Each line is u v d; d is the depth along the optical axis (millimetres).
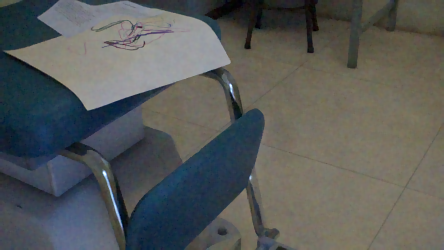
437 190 1500
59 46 943
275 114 1899
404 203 1455
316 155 1668
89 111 814
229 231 1324
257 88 2081
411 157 1644
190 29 1022
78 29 999
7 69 871
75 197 1013
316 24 2580
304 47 2424
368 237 1345
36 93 798
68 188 1018
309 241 1338
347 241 1334
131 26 980
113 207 812
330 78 2139
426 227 1370
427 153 1661
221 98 2017
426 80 2099
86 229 1009
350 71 2190
